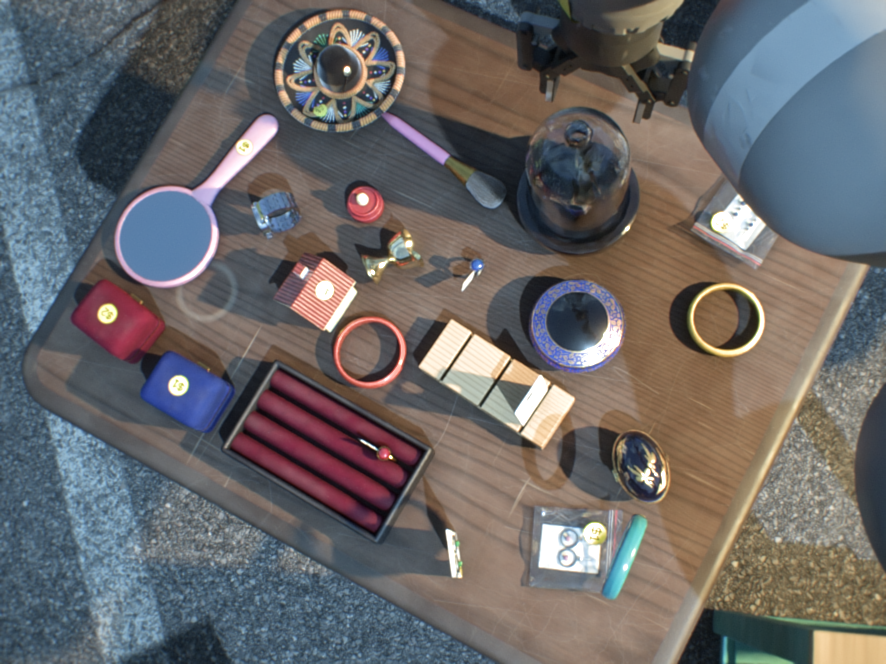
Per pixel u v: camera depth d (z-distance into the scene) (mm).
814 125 497
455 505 1099
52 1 2129
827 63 493
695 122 566
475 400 1096
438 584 1084
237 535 1863
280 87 1194
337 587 1827
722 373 1101
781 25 508
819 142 498
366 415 1099
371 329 1148
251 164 1203
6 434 1945
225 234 1188
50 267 2006
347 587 1825
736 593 1760
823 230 521
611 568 895
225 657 1820
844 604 1740
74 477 1915
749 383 1096
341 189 1186
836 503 1775
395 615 1807
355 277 1163
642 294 1127
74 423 1162
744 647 1600
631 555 892
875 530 469
